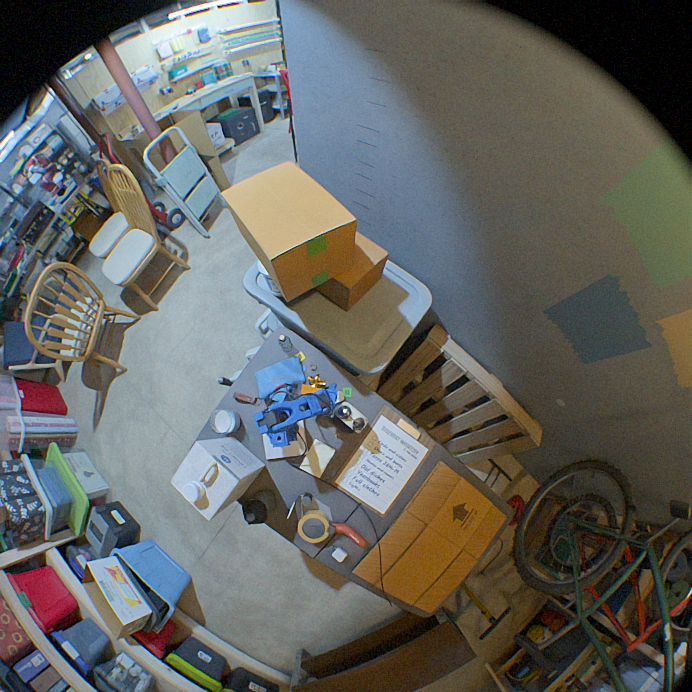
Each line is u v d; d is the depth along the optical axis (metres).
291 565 1.490
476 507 0.801
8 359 0.797
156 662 0.840
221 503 0.563
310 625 1.470
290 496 0.815
